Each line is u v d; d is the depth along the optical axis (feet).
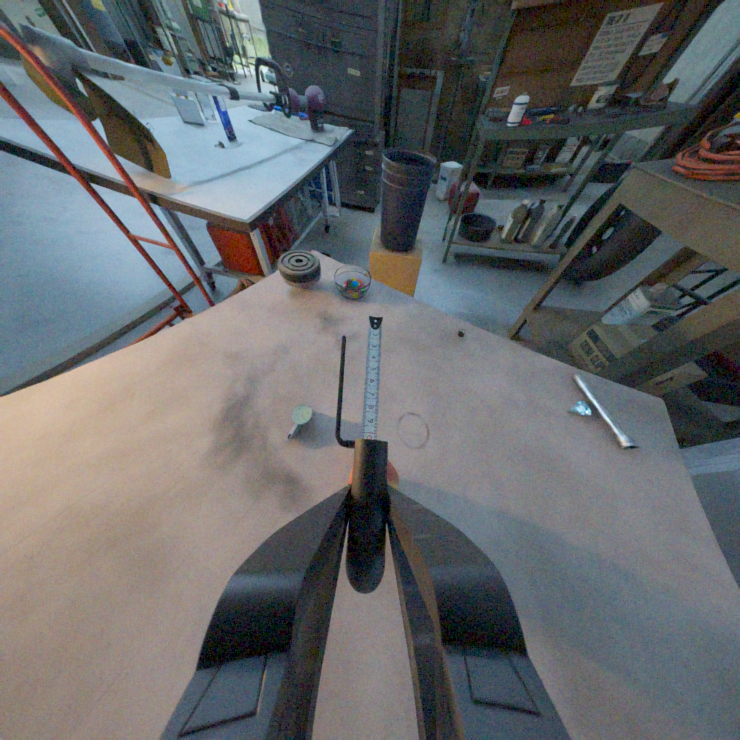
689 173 3.283
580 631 0.981
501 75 6.544
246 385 1.497
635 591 1.072
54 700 0.863
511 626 0.177
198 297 6.025
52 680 0.882
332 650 0.881
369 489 0.363
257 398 1.445
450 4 11.249
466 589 0.184
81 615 0.944
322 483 1.176
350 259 7.859
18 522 1.095
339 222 9.550
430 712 0.229
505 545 1.090
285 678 0.168
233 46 25.620
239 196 3.536
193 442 1.270
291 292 2.132
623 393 1.667
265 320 1.879
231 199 3.441
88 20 15.506
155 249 7.061
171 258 6.897
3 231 6.654
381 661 0.876
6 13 13.917
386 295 2.215
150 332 4.055
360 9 7.268
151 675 0.866
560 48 6.274
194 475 1.177
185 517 1.082
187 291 6.123
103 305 5.561
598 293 7.276
